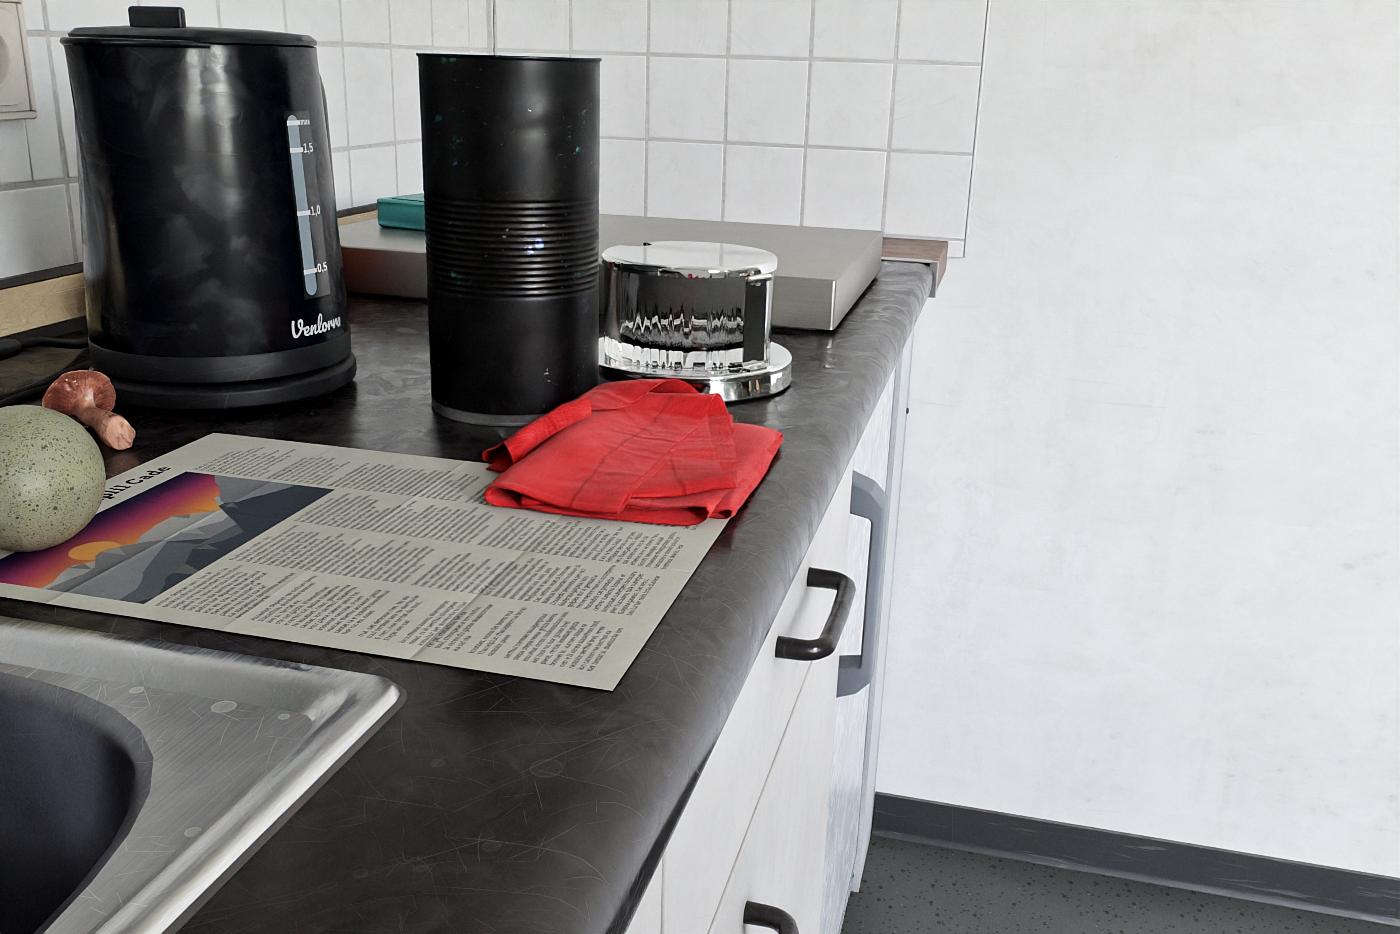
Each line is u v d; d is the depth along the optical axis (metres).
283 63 0.687
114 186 0.657
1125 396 1.527
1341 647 1.551
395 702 0.400
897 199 1.518
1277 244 1.433
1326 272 1.429
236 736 0.386
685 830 0.470
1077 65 1.430
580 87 0.668
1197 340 1.486
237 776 0.365
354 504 0.575
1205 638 1.592
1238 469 1.519
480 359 0.694
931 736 1.731
